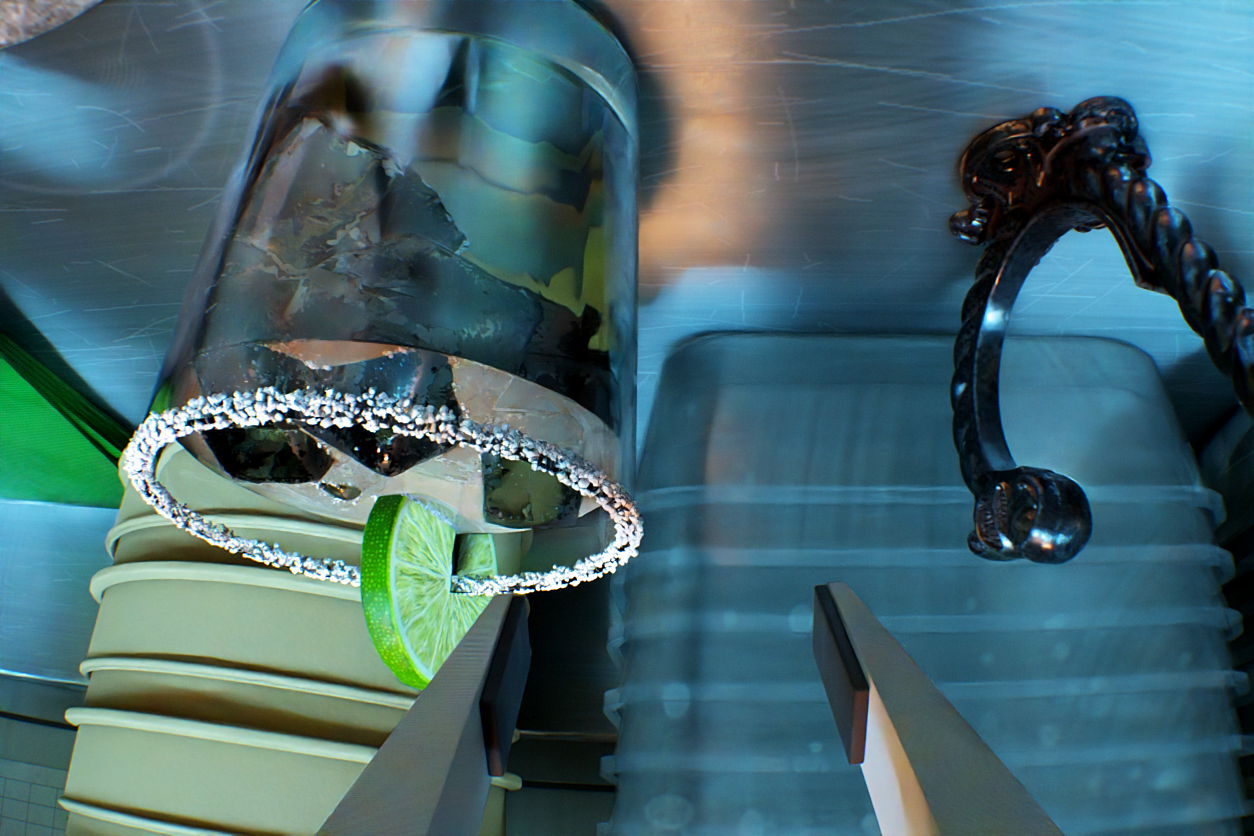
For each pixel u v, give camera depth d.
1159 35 0.166
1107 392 0.305
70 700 0.469
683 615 0.428
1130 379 0.296
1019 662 0.402
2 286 0.277
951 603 0.417
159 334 0.304
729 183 0.224
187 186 0.231
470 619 0.199
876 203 0.227
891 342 0.286
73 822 0.227
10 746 0.460
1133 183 0.174
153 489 0.150
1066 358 0.287
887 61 0.184
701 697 0.411
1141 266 0.169
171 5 0.175
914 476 0.380
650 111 0.203
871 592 0.423
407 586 0.178
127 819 0.208
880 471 0.377
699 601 0.430
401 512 0.178
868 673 0.114
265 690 0.226
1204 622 0.310
